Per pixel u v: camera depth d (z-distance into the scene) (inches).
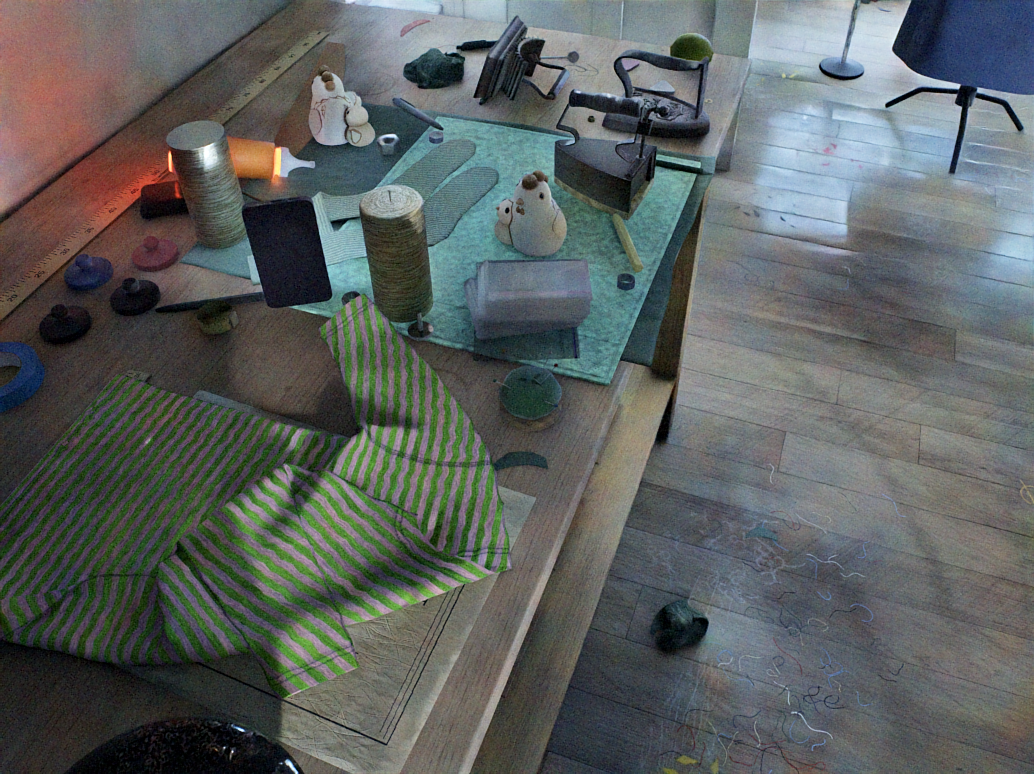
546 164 50.22
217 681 28.68
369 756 26.87
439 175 49.27
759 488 78.17
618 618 69.42
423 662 29.06
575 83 57.48
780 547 73.70
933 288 97.25
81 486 34.41
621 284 41.95
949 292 96.72
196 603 30.15
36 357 38.73
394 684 28.53
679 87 56.86
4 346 39.29
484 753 53.31
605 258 43.95
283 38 63.44
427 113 54.98
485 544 32.20
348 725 27.58
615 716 63.79
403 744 27.12
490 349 39.44
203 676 28.81
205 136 41.23
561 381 38.17
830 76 133.14
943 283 97.84
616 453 71.11
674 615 68.22
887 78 132.58
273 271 40.22
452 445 35.60
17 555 32.04
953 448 80.90
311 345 40.10
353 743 27.17
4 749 27.09
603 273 43.11
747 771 60.74
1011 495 76.94
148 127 54.69
